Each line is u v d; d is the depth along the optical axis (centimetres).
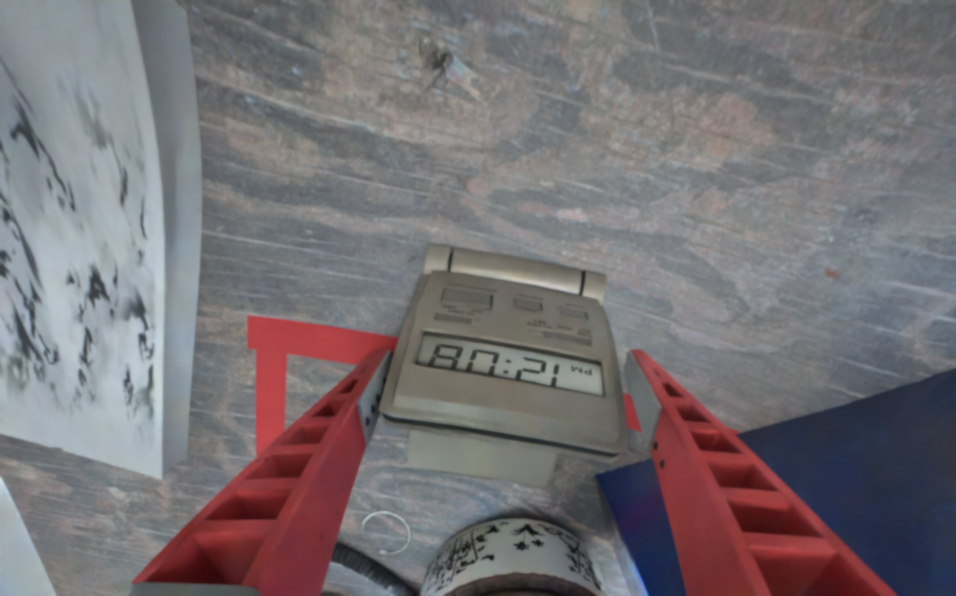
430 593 22.9
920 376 18.9
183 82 14.2
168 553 7.9
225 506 9.0
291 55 14.0
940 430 15.9
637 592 18.3
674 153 14.8
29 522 27.7
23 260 15.9
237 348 20.4
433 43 13.6
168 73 13.7
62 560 29.7
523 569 20.6
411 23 13.4
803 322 17.9
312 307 19.2
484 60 13.7
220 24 13.8
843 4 13.1
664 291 17.8
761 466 8.7
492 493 24.9
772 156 14.8
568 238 16.9
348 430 11.0
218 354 20.6
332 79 14.2
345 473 11.0
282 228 17.1
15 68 13.1
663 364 19.8
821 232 16.0
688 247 16.6
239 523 8.3
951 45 13.6
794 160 14.8
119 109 13.3
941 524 12.7
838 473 16.4
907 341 18.1
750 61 13.6
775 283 17.1
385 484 24.9
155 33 13.1
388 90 14.3
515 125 14.6
